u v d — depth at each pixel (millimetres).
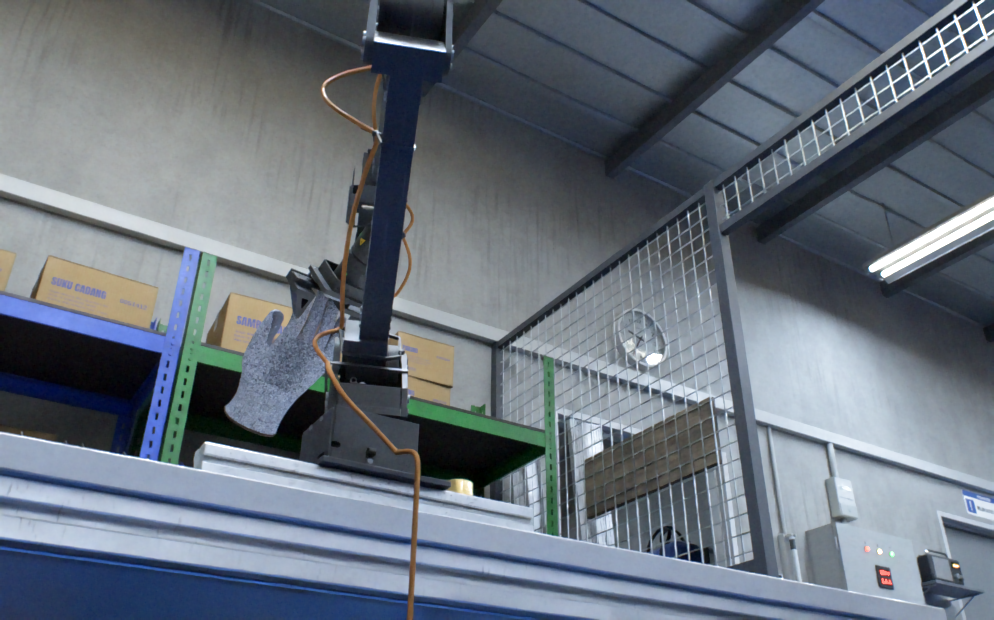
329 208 3624
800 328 5093
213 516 792
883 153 4627
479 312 3827
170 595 1068
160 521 766
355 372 1011
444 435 3091
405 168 921
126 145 3242
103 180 3135
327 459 864
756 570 2269
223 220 3331
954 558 5099
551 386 3180
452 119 4245
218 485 796
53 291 2479
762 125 4564
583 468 3127
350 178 3750
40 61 3196
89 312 2512
